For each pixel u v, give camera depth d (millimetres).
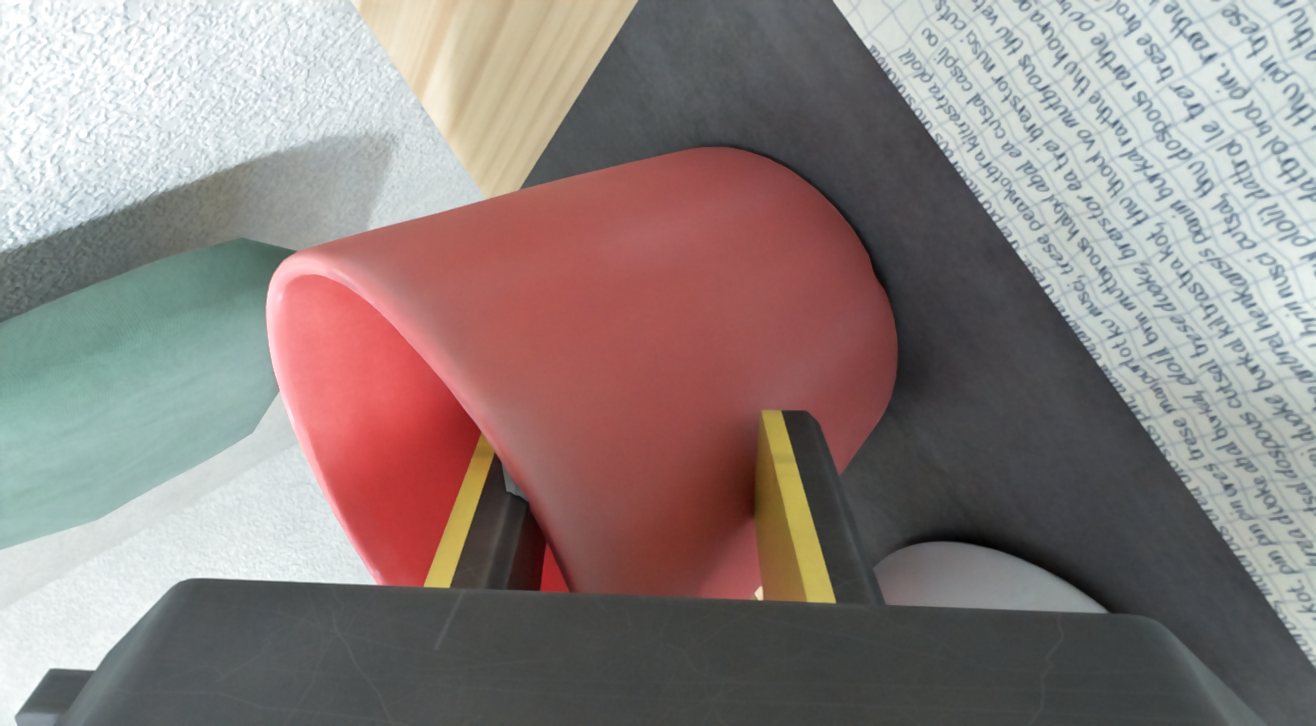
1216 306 139
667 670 79
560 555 128
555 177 258
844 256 178
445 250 147
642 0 202
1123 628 80
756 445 153
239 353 524
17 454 479
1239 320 137
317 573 1389
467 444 227
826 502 120
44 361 437
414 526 220
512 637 83
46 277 543
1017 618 82
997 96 150
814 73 176
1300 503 142
